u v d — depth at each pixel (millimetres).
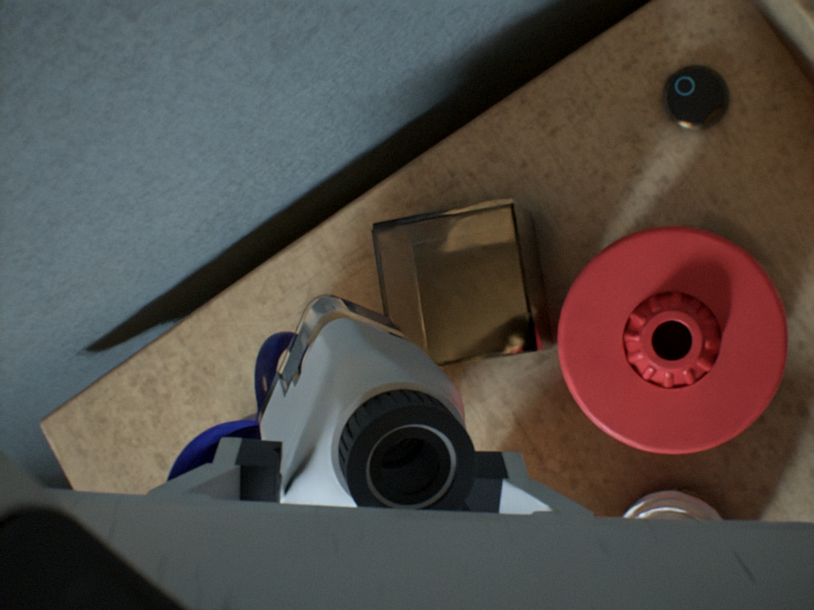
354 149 616
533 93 574
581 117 567
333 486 228
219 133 485
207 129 473
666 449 473
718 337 471
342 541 176
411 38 507
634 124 559
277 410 290
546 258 571
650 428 475
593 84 565
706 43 549
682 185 552
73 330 630
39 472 955
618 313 480
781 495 536
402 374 226
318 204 678
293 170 590
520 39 597
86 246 519
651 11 557
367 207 598
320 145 577
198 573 163
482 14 529
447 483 215
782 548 183
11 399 687
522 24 575
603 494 561
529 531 184
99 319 639
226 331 620
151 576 161
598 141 564
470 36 549
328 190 662
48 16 321
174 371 629
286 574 165
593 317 483
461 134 584
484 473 226
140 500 184
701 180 549
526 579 169
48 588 66
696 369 465
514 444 574
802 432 534
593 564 174
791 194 537
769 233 540
